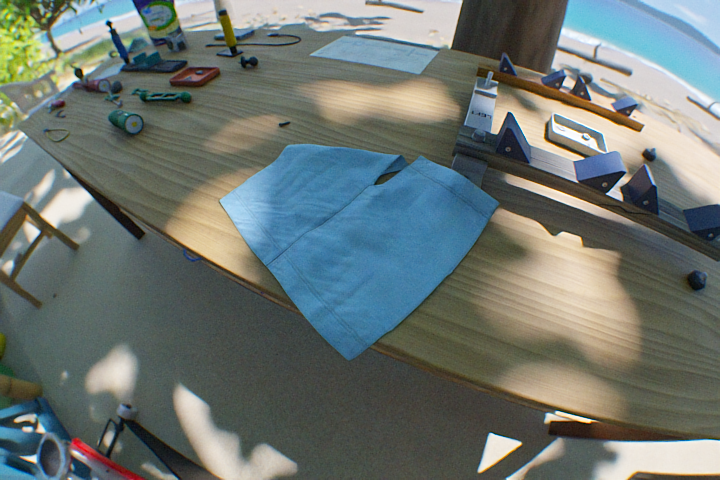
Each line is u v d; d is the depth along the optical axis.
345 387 0.855
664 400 0.162
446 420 0.781
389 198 0.308
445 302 0.241
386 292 0.245
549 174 0.270
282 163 0.349
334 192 0.320
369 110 0.442
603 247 0.274
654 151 0.377
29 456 0.502
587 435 0.546
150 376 0.831
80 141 0.435
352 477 0.678
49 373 0.756
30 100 1.309
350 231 0.284
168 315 0.988
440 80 0.523
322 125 0.415
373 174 0.337
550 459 0.663
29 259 1.108
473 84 0.518
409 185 0.326
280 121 0.425
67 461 0.361
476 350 0.214
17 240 1.192
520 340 0.217
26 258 0.866
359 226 0.284
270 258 0.267
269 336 0.958
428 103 0.460
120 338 0.907
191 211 0.309
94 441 0.638
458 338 0.221
